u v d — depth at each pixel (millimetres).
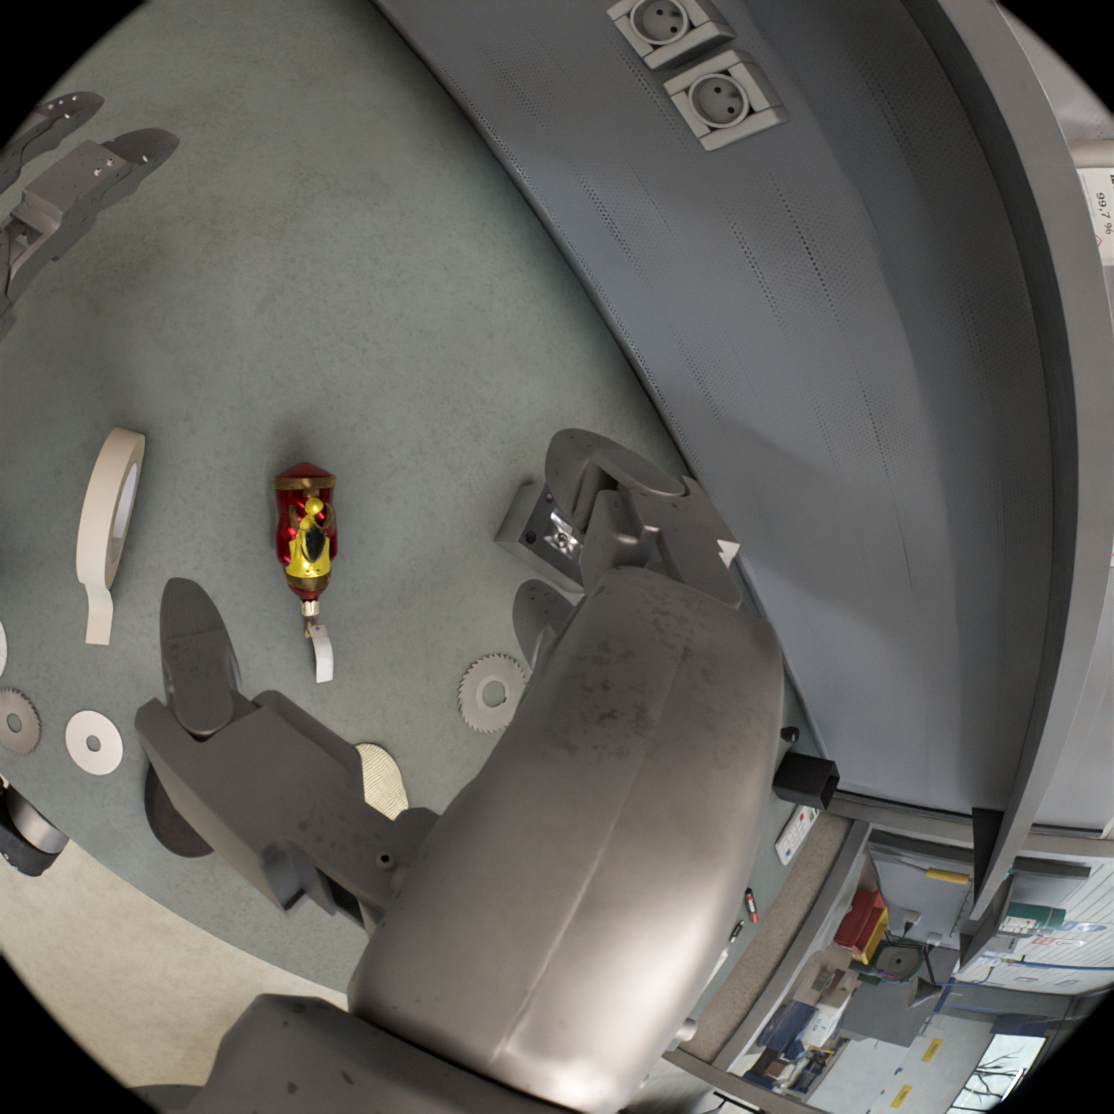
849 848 1040
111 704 265
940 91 196
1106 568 168
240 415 333
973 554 468
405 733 425
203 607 96
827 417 470
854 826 1077
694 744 58
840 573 603
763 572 709
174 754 63
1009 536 449
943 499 442
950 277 306
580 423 549
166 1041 671
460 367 455
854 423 455
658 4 229
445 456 449
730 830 51
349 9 319
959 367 345
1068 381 149
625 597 78
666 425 665
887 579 613
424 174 415
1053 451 299
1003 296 276
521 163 438
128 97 202
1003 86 76
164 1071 610
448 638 453
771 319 443
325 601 382
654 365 552
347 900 72
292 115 318
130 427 276
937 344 346
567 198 448
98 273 238
